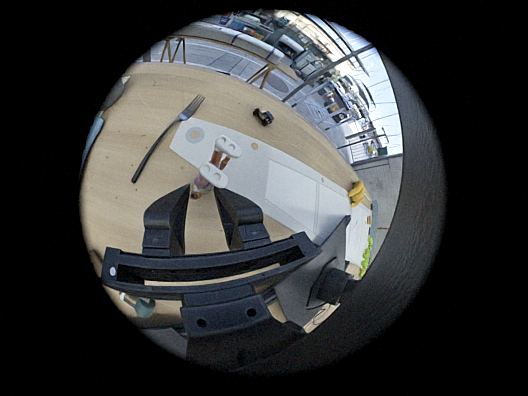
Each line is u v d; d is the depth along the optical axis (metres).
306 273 0.242
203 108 0.181
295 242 0.080
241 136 0.225
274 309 0.228
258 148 0.244
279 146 0.280
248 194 0.223
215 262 0.052
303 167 0.321
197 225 0.169
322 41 1.271
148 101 0.107
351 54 0.347
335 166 0.461
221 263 0.053
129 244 0.091
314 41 1.398
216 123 0.197
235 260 0.057
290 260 0.084
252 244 0.068
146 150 0.123
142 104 0.100
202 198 0.178
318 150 0.387
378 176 2.149
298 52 1.987
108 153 0.067
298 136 0.329
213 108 0.193
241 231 0.072
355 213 0.609
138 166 0.115
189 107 0.164
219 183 0.065
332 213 0.402
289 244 0.077
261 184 0.241
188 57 0.660
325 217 0.369
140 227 0.111
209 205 0.184
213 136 0.193
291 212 0.279
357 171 2.769
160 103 0.126
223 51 0.984
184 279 0.052
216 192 0.121
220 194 0.106
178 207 0.073
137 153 0.112
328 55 1.858
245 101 0.238
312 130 0.387
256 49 0.492
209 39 0.292
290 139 0.306
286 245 0.075
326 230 0.369
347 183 0.540
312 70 1.884
